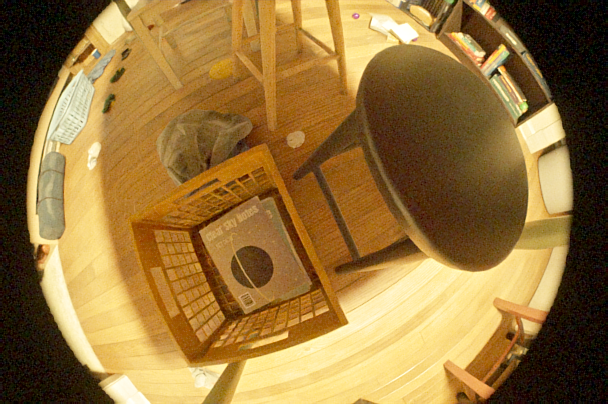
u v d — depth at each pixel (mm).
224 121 619
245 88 662
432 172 137
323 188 427
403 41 693
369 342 507
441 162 140
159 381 439
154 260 331
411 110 148
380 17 747
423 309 523
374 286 543
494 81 597
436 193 134
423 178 136
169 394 425
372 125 142
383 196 152
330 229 574
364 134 150
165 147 500
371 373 480
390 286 543
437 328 506
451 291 531
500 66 538
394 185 135
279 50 704
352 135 249
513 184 138
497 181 139
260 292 494
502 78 535
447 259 126
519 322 333
